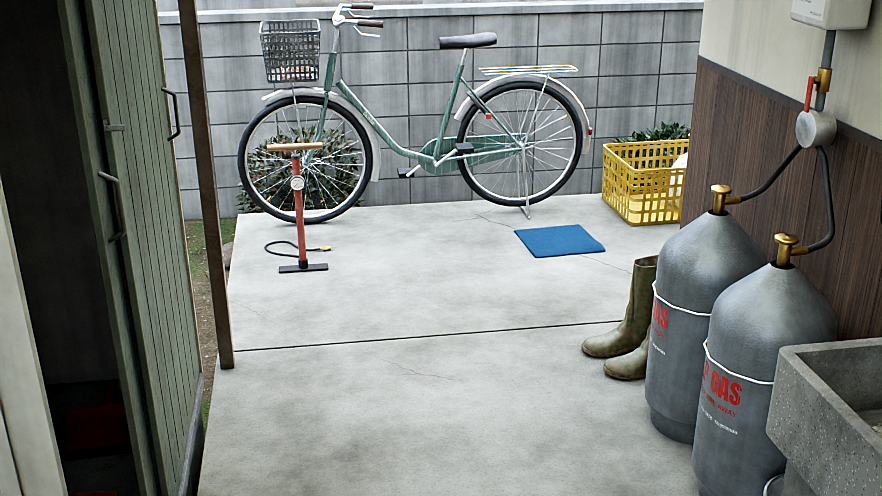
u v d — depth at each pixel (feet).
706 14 10.115
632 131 18.958
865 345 6.006
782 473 7.634
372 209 15.481
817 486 5.557
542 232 14.425
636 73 18.463
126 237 6.719
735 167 9.661
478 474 8.739
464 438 9.291
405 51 17.545
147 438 7.443
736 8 9.405
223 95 17.319
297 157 12.454
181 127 17.433
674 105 18.878
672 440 9.241
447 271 13.113
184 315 9.311
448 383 10.280
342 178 16.969
